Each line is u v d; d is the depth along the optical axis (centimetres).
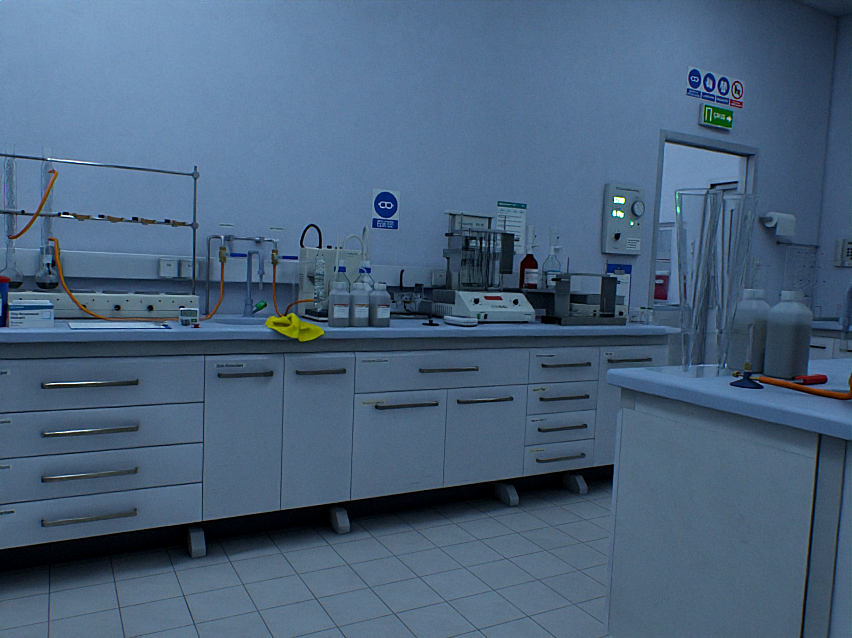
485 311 325.8
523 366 316.8
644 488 171.7
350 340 273.5
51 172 252.0
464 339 300.3
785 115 506.4
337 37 332.1
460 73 367.6
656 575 168.2
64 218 281.9
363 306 276.4
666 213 695.5
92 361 227.8
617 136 426.9
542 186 401.6
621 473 178.6
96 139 285.0
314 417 268.1
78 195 283.6
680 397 158.7
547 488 357.1
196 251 308.8
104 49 283.4
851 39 518.2
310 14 324.6
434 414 295.3
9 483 218.7
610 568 182.4
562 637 210.0
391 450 286.4
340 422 273.7
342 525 284.5
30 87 271.9
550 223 407.1
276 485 262.9
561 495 346.6
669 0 438.2
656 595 168.2
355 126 340.9
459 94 368.5
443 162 367.4
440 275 364.2
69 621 207.1
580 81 408.5
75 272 281.2
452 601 230.0
